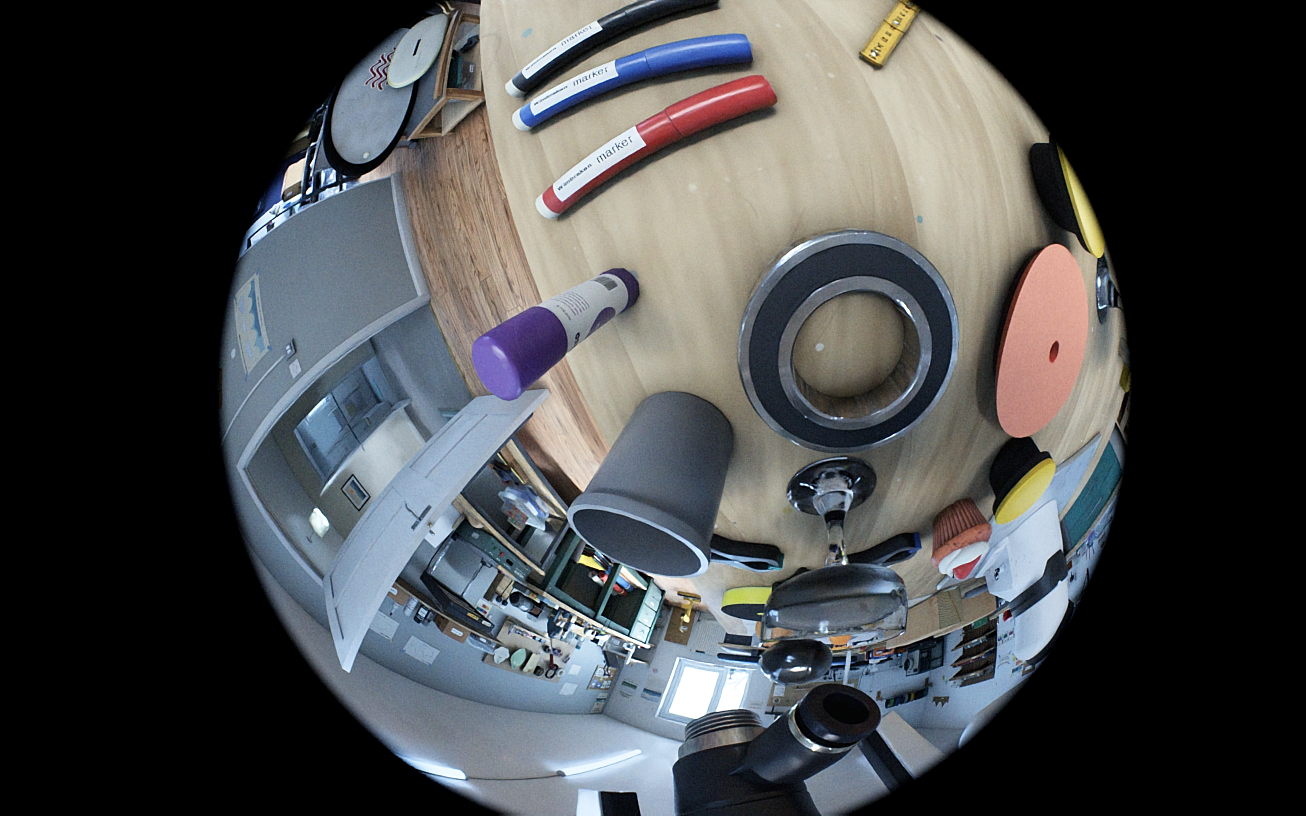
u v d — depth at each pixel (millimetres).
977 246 72
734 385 172
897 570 252
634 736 1532
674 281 146
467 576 1460
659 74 73
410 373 2223
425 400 2403
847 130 72
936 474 157
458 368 1759
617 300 133
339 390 2931
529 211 140
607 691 2434
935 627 224
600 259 150
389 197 878
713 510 139
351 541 635
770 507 230
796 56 52
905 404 117
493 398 1684
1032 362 66
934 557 152
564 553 1801
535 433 1851
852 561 236
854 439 140
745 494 228
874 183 84
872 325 124
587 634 2242
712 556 286
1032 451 81
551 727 1089
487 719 665
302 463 1078
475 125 691
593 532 156
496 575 1626
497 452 1425
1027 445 89
